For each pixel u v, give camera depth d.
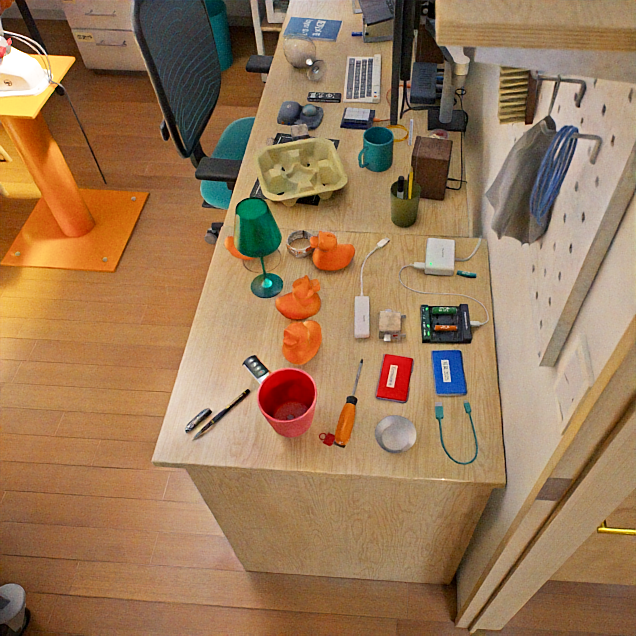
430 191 1.517
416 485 1.099
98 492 1.802
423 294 1.326
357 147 1.674
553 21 0.430
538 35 0.435
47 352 2.109
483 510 1.298
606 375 0.595
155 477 1.831
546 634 1.572
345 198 1.545
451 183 1.582
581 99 0.685
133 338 2.146
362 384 1.185
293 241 1.424
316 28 2.057
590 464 0.732
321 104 1.799
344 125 1.720
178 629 1.577
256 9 2.838
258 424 1.131
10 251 2.387
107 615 1.597
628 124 0.541
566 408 0.726
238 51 3.335
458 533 1.298
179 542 1.713
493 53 0.450
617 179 0.561
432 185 1.501
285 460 1.088
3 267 2.352
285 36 2.031
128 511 1.767
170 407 1.153
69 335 2.153
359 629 1.578
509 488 1.050
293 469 1.077
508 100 0.911
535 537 0.968
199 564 1.677
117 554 1.693
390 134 1.580
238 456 1.092
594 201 0.622
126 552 1.696
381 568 1.558
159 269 2.347
